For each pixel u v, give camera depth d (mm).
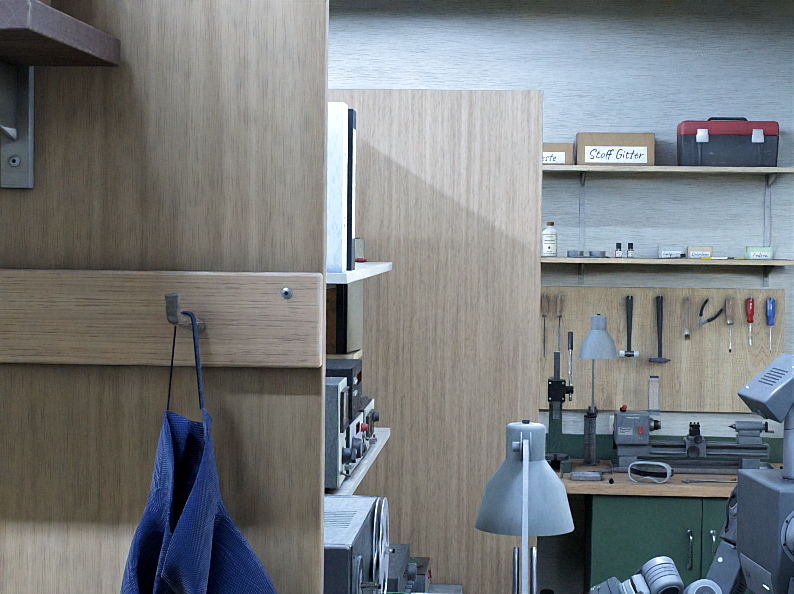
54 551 1260
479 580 4531
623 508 6118
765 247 6577
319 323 1221
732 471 6365
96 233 1247
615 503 6119
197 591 1141
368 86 6796
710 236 6720
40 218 1250
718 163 6492
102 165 1245
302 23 1229
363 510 2731
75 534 1258
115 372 1251
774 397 3300
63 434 1256
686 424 6758
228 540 1178
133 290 1229
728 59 6686
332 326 4294
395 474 4536
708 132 6485
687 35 6694
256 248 1239
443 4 6760
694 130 6489
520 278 4489
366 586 2511
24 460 1259
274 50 1232
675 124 6712
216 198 1240
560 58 6735
